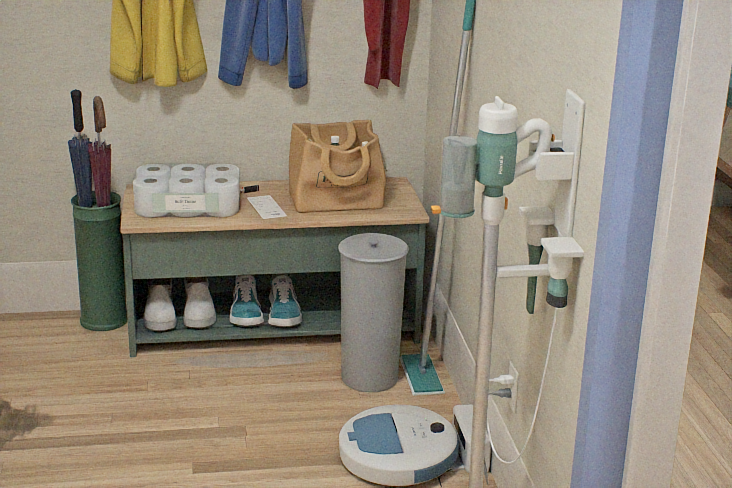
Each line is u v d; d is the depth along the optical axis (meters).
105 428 3.446
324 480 3.233
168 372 3.752
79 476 3.224
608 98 2.316
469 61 3.425
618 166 2.290
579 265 2.523
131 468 3.264
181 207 3.694
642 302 2.416
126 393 3.629
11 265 4.046
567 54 2.553
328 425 3.488
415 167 4.128
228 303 4.072
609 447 2.543
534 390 2.890
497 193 2.528
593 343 2.453
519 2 2.900
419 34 3.947
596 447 2.538
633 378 2.484
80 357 3.828
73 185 3.975
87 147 3.718
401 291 3.583
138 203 3.694
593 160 2.414
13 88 3.822
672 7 2.182
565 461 2.669
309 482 3.222
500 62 3.092
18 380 3.686
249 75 3.917
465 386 3.560
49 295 4.099
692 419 3.570
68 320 4.062
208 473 3.250
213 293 4.141
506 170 2.490
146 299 4.085
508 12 3.001
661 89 2.241
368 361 3.620
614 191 2.310
